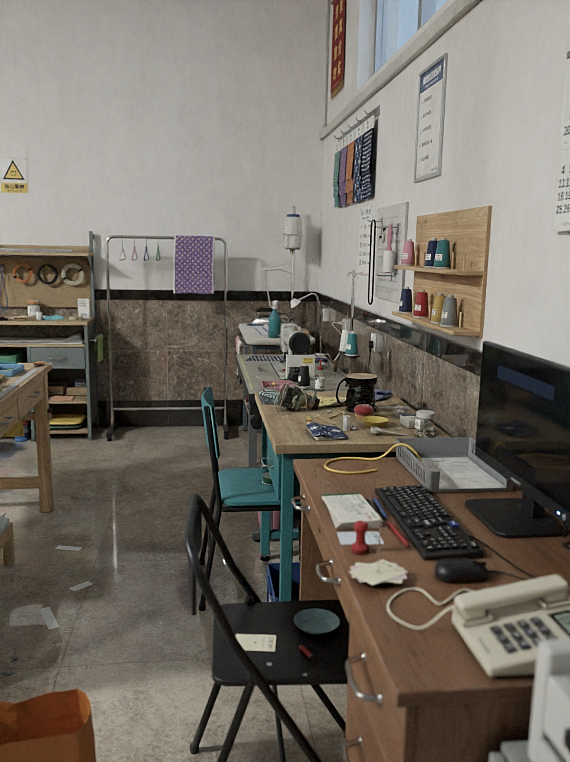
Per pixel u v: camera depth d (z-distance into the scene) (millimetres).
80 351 4984
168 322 5424
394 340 3317
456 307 2452
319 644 1707
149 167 5213
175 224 5312
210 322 5463
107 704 2172
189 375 5522
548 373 1570
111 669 2352
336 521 1681
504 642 1136
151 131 5167
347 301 4466
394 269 3326
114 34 5014
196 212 5314
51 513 3713
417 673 1102
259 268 5450
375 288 3688
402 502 1805
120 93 5093
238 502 2685
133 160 5190
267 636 1737
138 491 4072
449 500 1875
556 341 1848
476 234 2343
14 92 5007
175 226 5315
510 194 2117
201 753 1968
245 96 5200
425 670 1110
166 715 2125
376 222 3723
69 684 2267
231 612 1850
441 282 2685
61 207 5191
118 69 5061
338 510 1730
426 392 2851
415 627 1229
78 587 2912
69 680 2288
